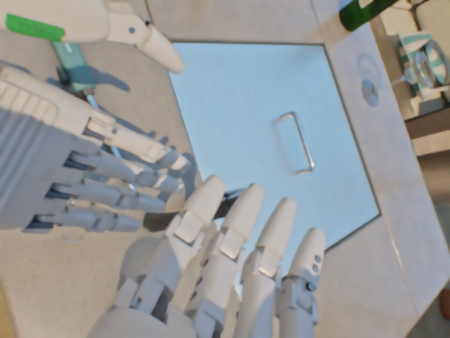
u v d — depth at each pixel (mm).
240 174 485
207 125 470
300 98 612
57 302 309
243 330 93
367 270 600
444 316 2065
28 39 347
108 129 156
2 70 111
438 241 791
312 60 664
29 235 308
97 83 380
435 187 1836
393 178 733
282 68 601
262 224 488
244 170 491
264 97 554
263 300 105
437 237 793
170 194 403
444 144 2733
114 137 160
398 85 1659
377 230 649
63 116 129
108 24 108
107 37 113
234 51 537
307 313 112
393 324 609
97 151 158
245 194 133
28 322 293
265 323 97
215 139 472
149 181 198
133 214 370
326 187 597
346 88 703
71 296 317
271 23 600
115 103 388
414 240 725
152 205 209
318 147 610
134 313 66
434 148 2594
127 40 117
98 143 154
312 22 683
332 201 598
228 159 478
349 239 591
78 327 314
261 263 120
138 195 200
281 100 578
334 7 753
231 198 241
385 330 591
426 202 801
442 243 801
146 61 426
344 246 577
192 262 399
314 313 116
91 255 335
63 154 139
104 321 63
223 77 509
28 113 115
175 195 406
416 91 1575
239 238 121
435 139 2647
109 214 189
